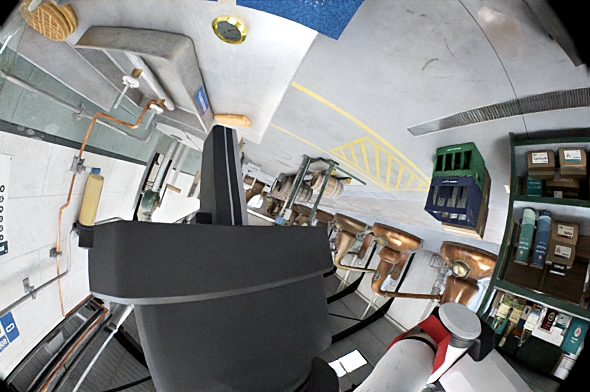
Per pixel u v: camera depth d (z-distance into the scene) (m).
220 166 0.084
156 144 1.131
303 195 5.399
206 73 0.287
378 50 0.758
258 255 0.066
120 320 2.780
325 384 0.057
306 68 1.192
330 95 1.415
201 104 0.368
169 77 0.320
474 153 0.906
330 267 0.088
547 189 0.354
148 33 0.162
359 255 13.837
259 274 0.063
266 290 0.065
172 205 2.688
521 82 0.261
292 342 0.063
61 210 0.390
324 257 0.088
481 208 1.000
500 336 0.454
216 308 0.052
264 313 0.061
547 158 0.296
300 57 0.188
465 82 0.575
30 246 0.231
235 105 0.400
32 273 0.226
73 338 0.431
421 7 0.360
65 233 0.452
